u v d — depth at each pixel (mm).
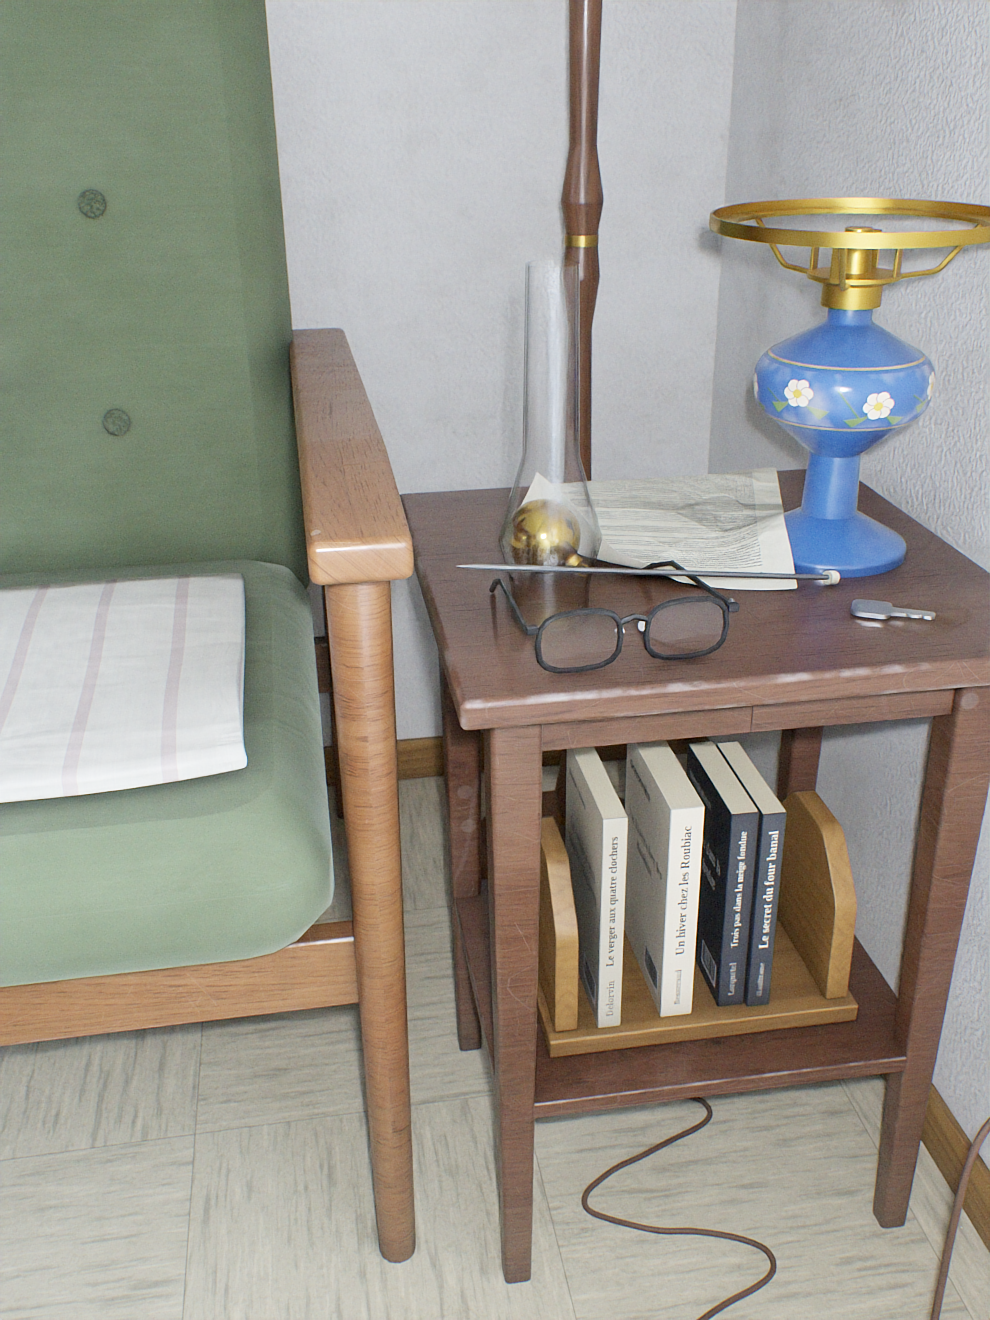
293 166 1408
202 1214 1099
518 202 1461
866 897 1255
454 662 795
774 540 941
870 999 1059
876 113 1109
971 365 986
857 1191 1114
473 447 1572
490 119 1420
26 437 1245
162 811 868
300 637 1167
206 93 1213
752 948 1004
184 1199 1114
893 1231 1077
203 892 847
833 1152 1153
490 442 1573
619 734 838
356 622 805
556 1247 1065
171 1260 1059
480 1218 1091
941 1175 1129
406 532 739
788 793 1202
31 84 1189
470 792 1143
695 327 1555
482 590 899
